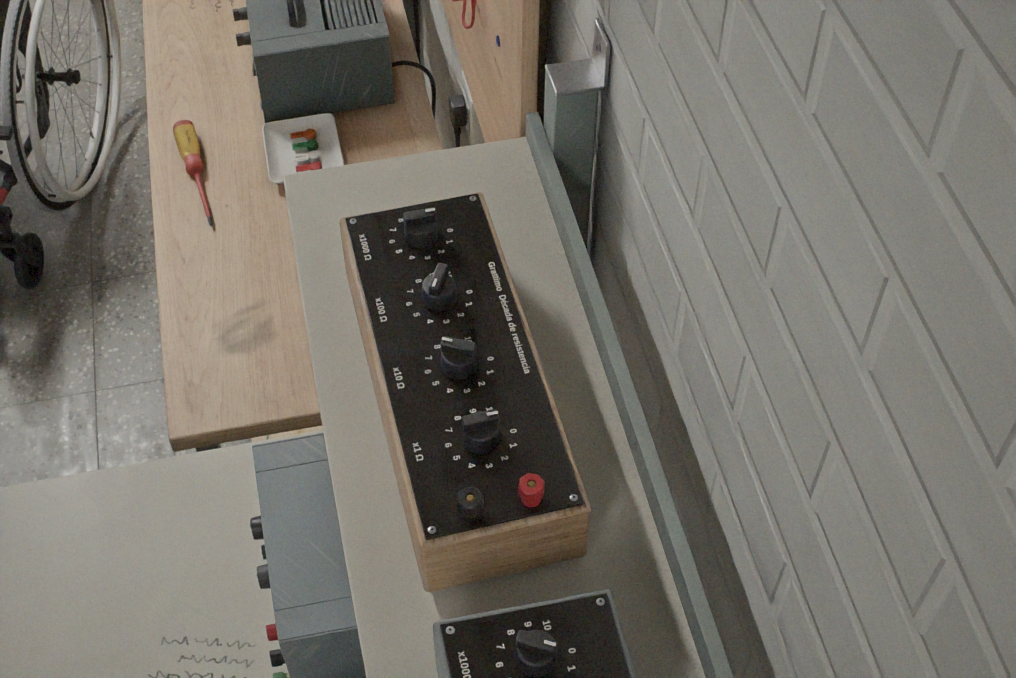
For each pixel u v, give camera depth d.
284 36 1.870
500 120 1.526
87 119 3.130
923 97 0.587
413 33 2.521
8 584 1.416
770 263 0.830
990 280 0.556
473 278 1.044
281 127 1.933
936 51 0.567
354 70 1.905
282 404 1.638
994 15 0.512
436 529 0.903
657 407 1.186
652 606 0.957
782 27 0.739
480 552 0.923
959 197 0.571
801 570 0.867
